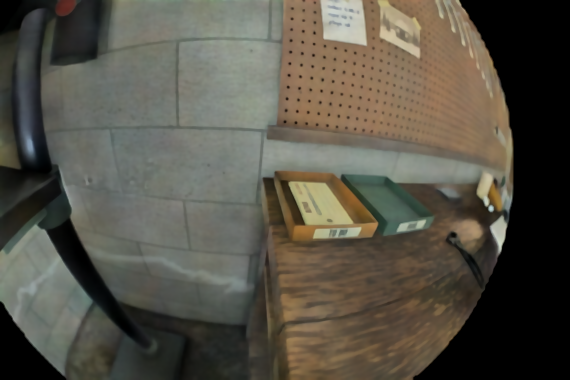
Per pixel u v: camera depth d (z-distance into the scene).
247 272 0.625
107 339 0.581
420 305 0.126
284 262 0.228
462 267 0.139
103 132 0.447
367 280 0.187
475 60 0.233
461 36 0.220
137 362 0.494
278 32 0.348
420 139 0.399
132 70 0.386
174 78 0.394
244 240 0.563
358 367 0.086
